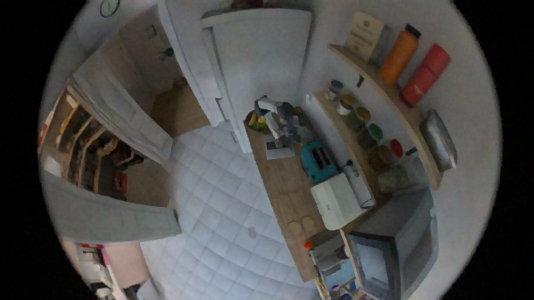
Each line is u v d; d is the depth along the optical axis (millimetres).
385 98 286
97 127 837
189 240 1342
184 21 700
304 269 627
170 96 2690
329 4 406
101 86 498
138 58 1625
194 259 1201
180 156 1955
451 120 137
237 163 1935
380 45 275
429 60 117
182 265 1108
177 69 2498
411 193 323
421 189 277
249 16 475
